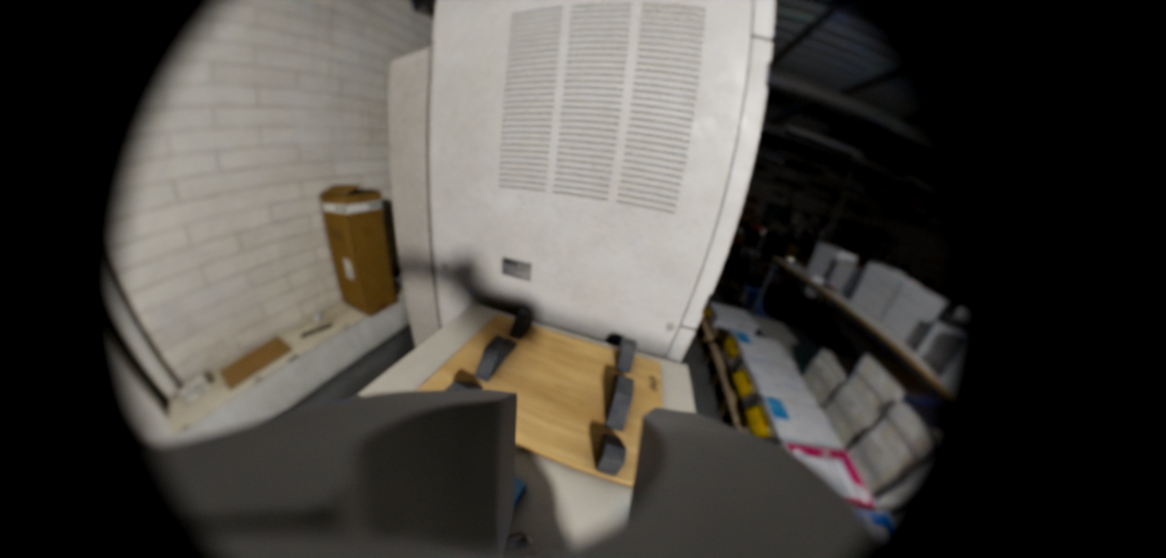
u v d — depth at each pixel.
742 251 4.866
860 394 0.748
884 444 0.499
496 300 0.699
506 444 0.072
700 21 0.276
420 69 0.507
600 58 0.372
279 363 0.950
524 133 0.492
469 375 0.431
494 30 0.410
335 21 0.856
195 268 0.651
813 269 1.518
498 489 0.062
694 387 1.514
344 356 1.361
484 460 0.058
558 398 0.402
